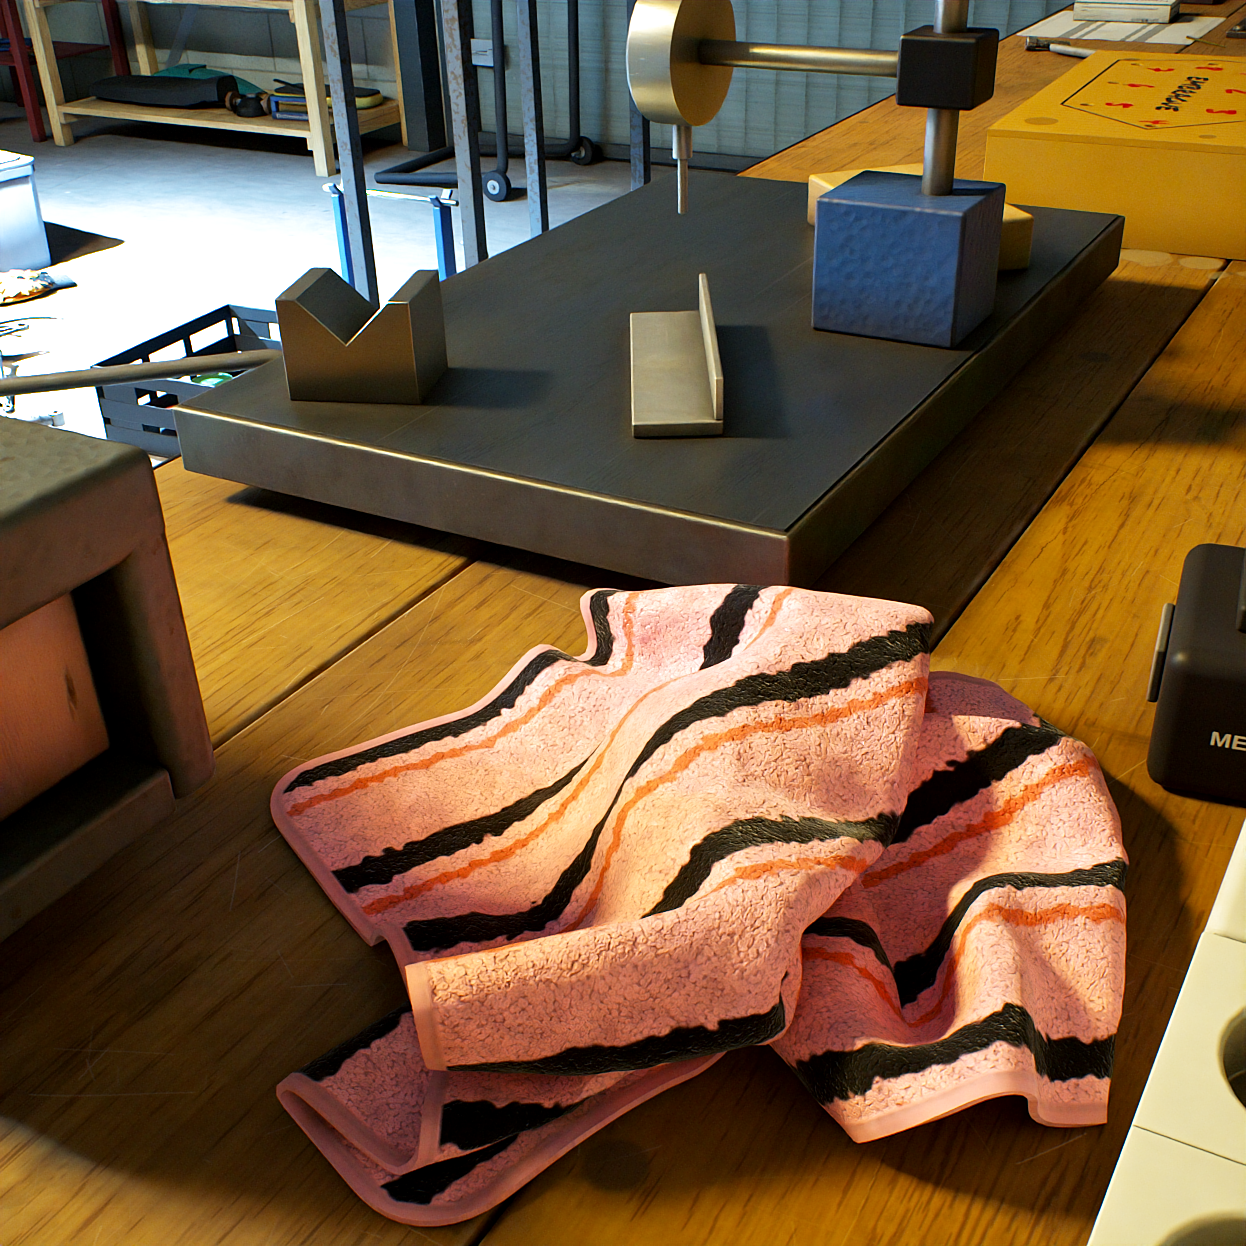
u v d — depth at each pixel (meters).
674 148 0.628
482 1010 0.288
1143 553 0.523
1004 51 1.360
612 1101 0.313
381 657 0.479
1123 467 0.585
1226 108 0.857
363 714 0.451
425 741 0.432
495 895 0.372
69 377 1.558
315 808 0.406
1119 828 0.370
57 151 5.170
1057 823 0.372
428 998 0.287
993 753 0.384
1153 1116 0.249
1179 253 0.818
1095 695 0.447
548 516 0.500
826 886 0.315
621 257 0.711
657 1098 0.319
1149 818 0.396
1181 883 0.373
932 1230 0.289
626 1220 0.293
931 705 0.421
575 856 0.364
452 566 0.531
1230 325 0.720
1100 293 0.766
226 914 0.374
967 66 0.545
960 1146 0.306
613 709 0.426
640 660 0.445
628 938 0.294
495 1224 0.294
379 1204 0.296
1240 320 0.725
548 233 0.750
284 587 0.521
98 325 3.547
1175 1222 0.231
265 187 4.644
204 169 4.874
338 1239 0.291
